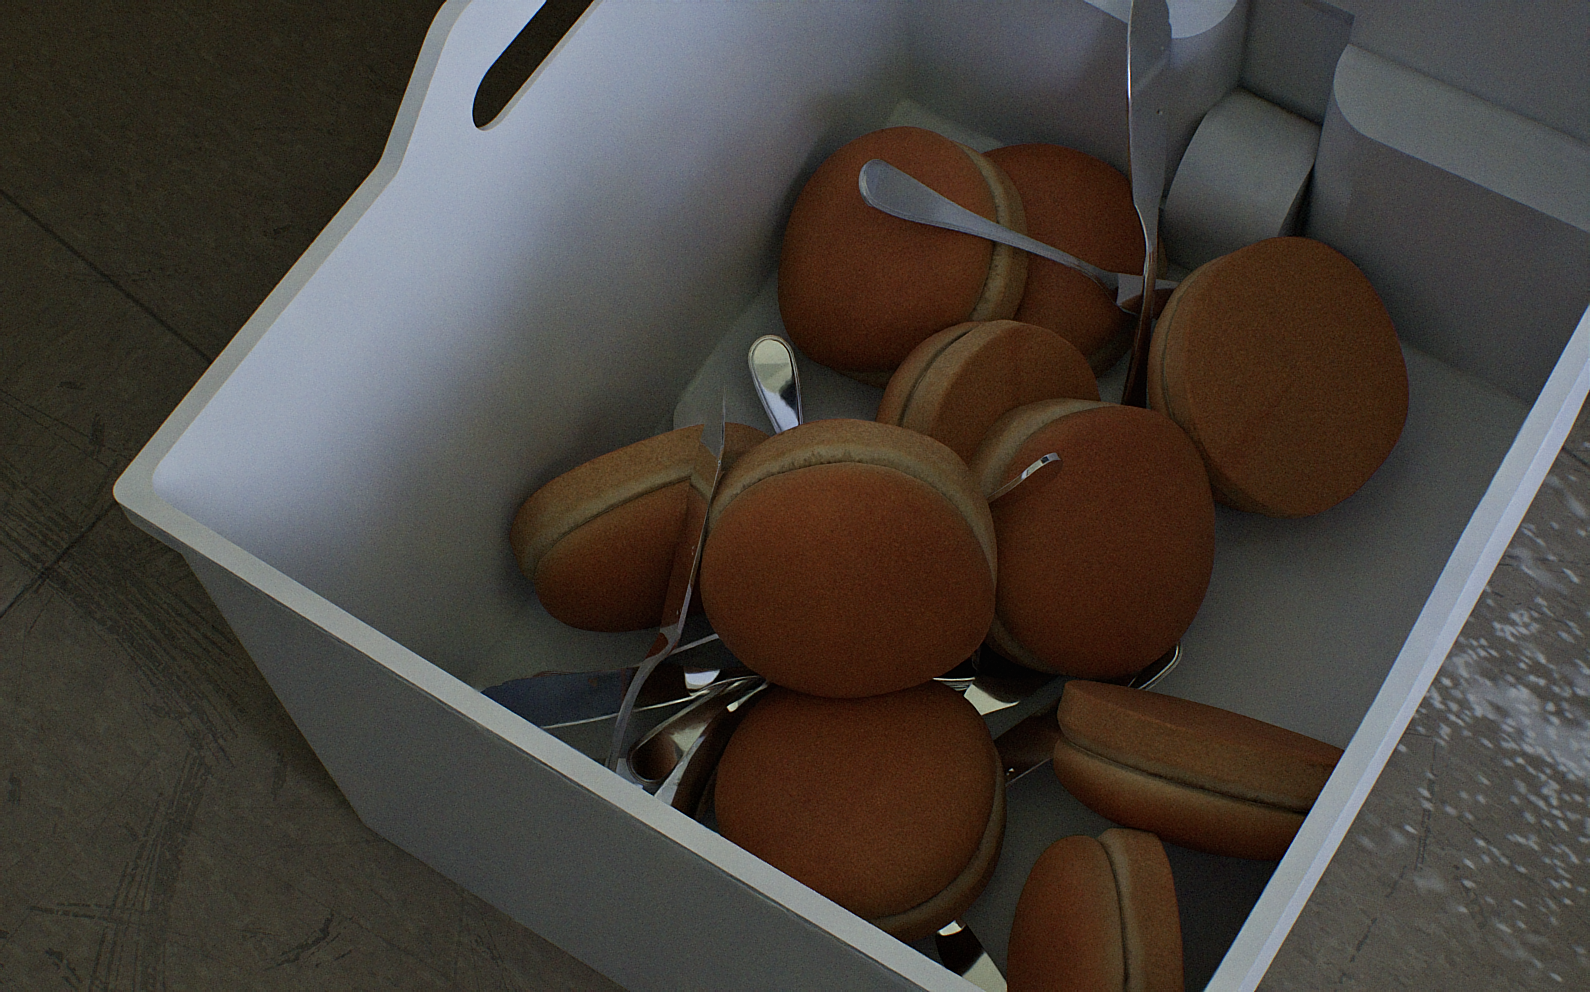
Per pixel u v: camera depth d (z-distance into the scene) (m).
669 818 0.618
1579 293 0.881
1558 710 0.901
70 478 0.985
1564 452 0.948
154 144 1.058
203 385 0.683
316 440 0.744
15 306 1.025
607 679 0.887
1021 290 0.930
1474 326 0.935
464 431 0.829
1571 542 0.931
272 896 0.900
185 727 0.933
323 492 0.763
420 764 0.748
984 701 0.906
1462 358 0.956
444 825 0.811
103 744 0.932
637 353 0.924
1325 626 0.919
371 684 0.693
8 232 1.042
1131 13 0.893
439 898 0.896
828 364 0.948
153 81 1.073
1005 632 0.874
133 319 1.017
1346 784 0.610
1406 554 0.930
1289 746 0.818
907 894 0.827
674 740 0.896
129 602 0.958
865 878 0.825
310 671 0.729
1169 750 0.795
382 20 1.079
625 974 0.848
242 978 0.887
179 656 0.947
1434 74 0.880
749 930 0.674
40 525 0.976
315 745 0.828
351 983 0.884
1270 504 0.897
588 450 0.927
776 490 0.808
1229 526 0.940
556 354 0.863
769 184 0.957
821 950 0.645
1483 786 0.889
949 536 0.809
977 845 0.839
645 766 0.889
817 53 0.936
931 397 0.860
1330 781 0.611
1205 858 0.882
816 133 0.973
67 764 0.929
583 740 0.918
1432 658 0.783
